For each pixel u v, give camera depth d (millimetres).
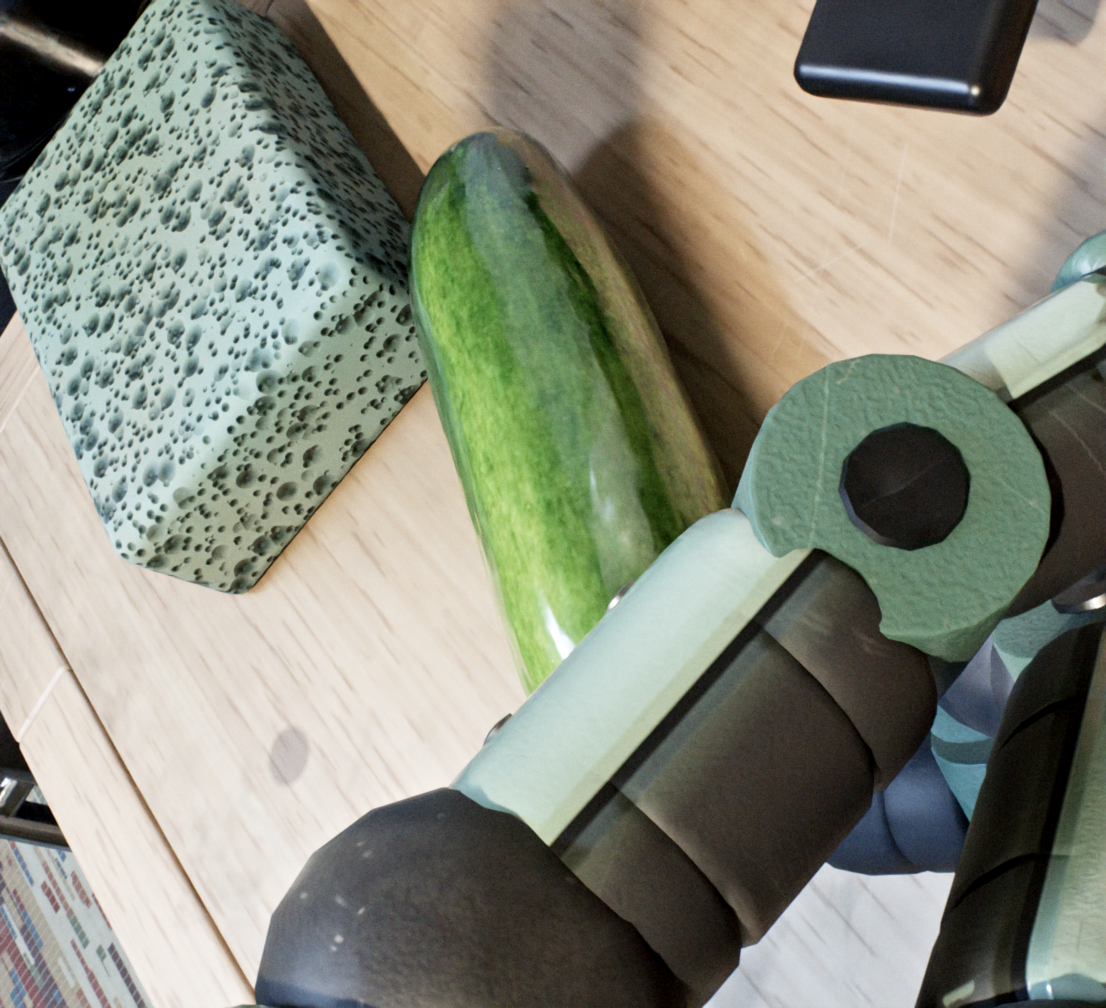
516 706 267
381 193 306
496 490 236
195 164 305
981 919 86
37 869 1855
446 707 276
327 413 291
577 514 228
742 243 262
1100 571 110
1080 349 96
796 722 87
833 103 258
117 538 293
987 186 239
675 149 275
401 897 82
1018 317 99
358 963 81
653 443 234
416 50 319
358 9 332
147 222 309
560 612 225
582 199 264
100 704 329
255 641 306
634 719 87
